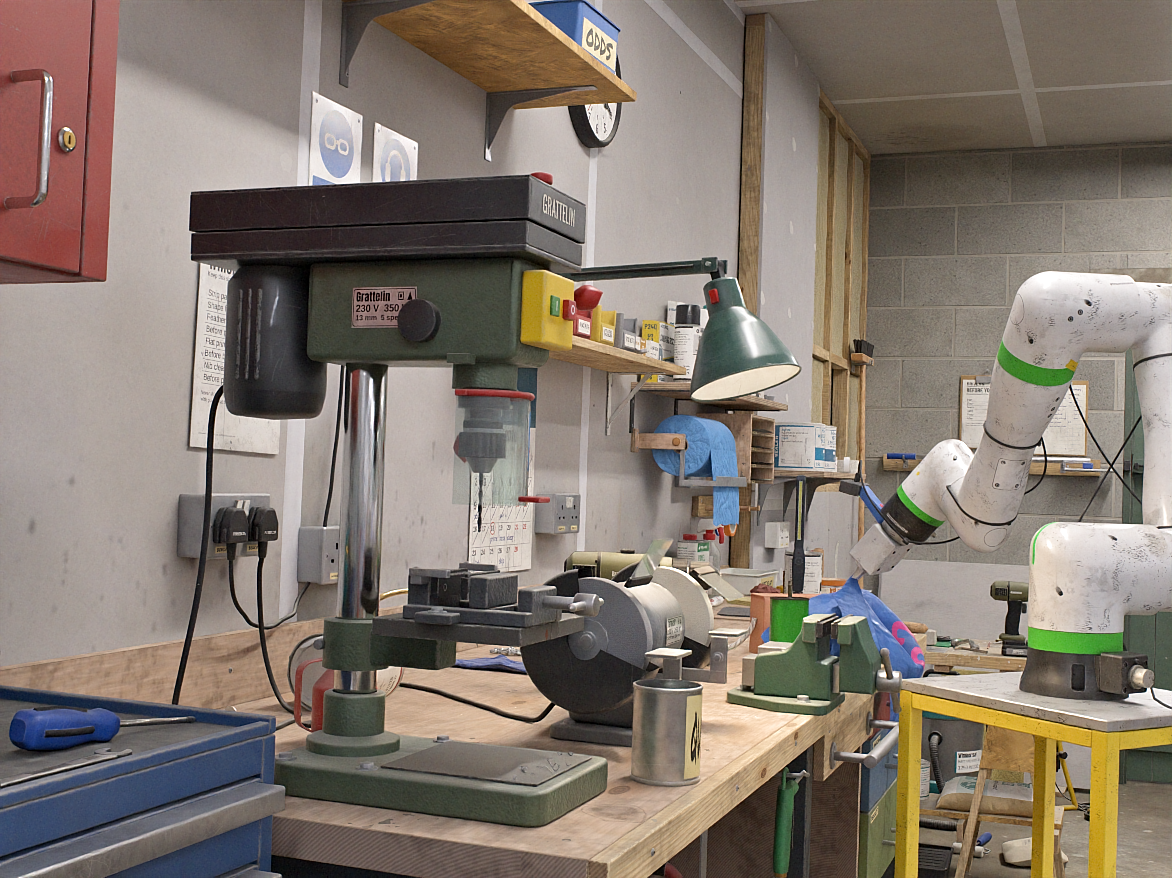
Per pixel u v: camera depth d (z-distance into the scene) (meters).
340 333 1.470
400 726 1.820
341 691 1.481
